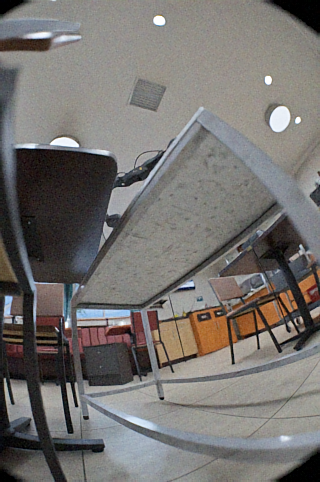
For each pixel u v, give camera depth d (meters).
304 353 0.335
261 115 2.006
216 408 0.464
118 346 1.809
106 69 1.359
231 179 0.407
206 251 0.687
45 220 0.542
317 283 0.731
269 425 0.219
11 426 0.236
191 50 1.259
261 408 0.324
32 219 0.516
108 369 1.634
